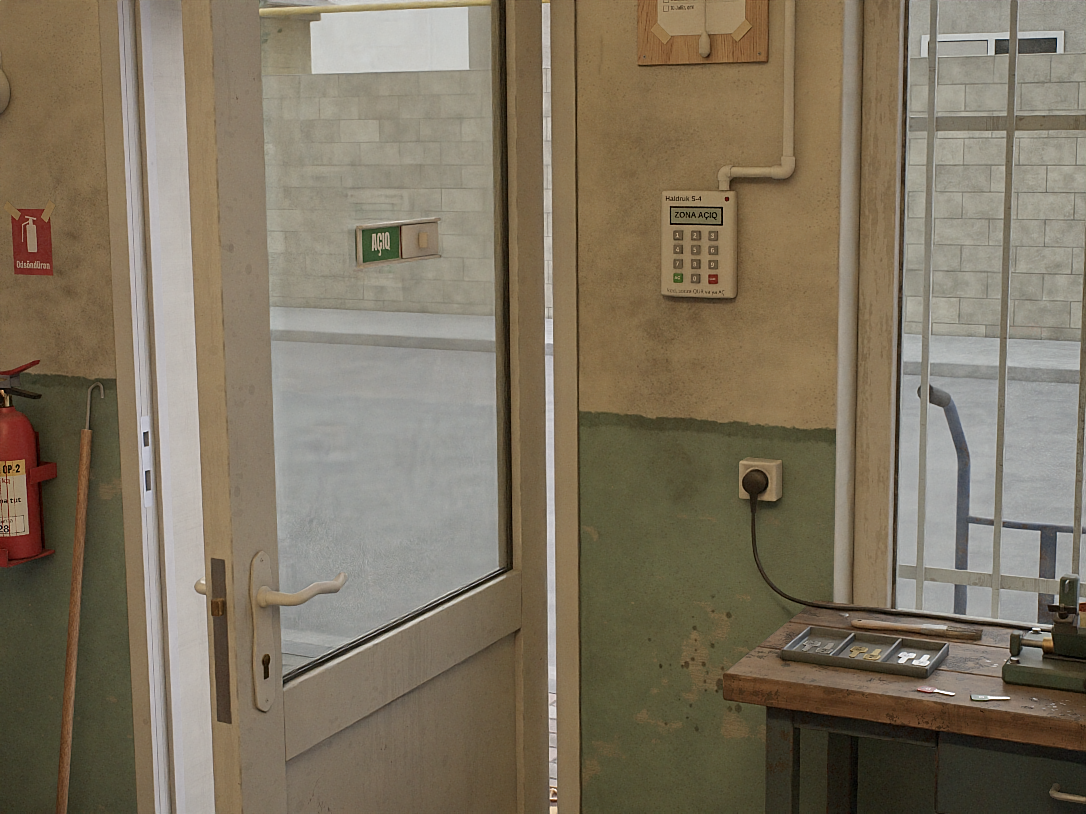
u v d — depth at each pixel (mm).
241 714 2204
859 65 2723
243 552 2186
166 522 3440
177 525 3565
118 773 3513
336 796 2447
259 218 2174
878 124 2736
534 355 2895
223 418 2140
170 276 3496
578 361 2927
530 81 2821
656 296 2839
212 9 2063
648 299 2846
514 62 2771
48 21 3313
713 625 2879
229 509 2157
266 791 2264
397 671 2551
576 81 2854
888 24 2707
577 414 2937
